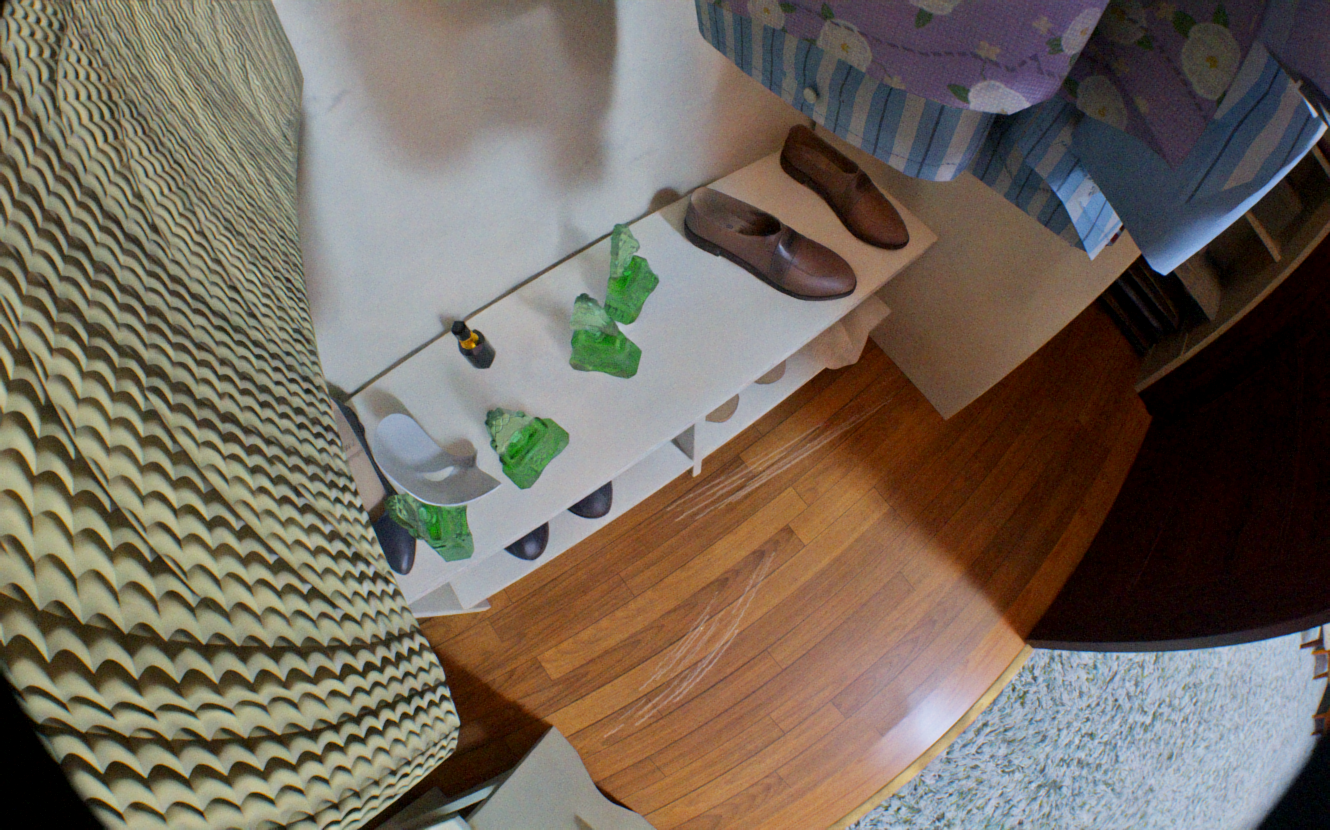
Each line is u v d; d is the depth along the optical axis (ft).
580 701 2.258
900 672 2.264
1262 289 1.516
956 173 0.768
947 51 0.252
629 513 2.841
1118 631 1.448
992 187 0.797
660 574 2.656
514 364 2.002
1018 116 0.570
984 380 2.524
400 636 0.214
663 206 2.525
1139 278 2.921
